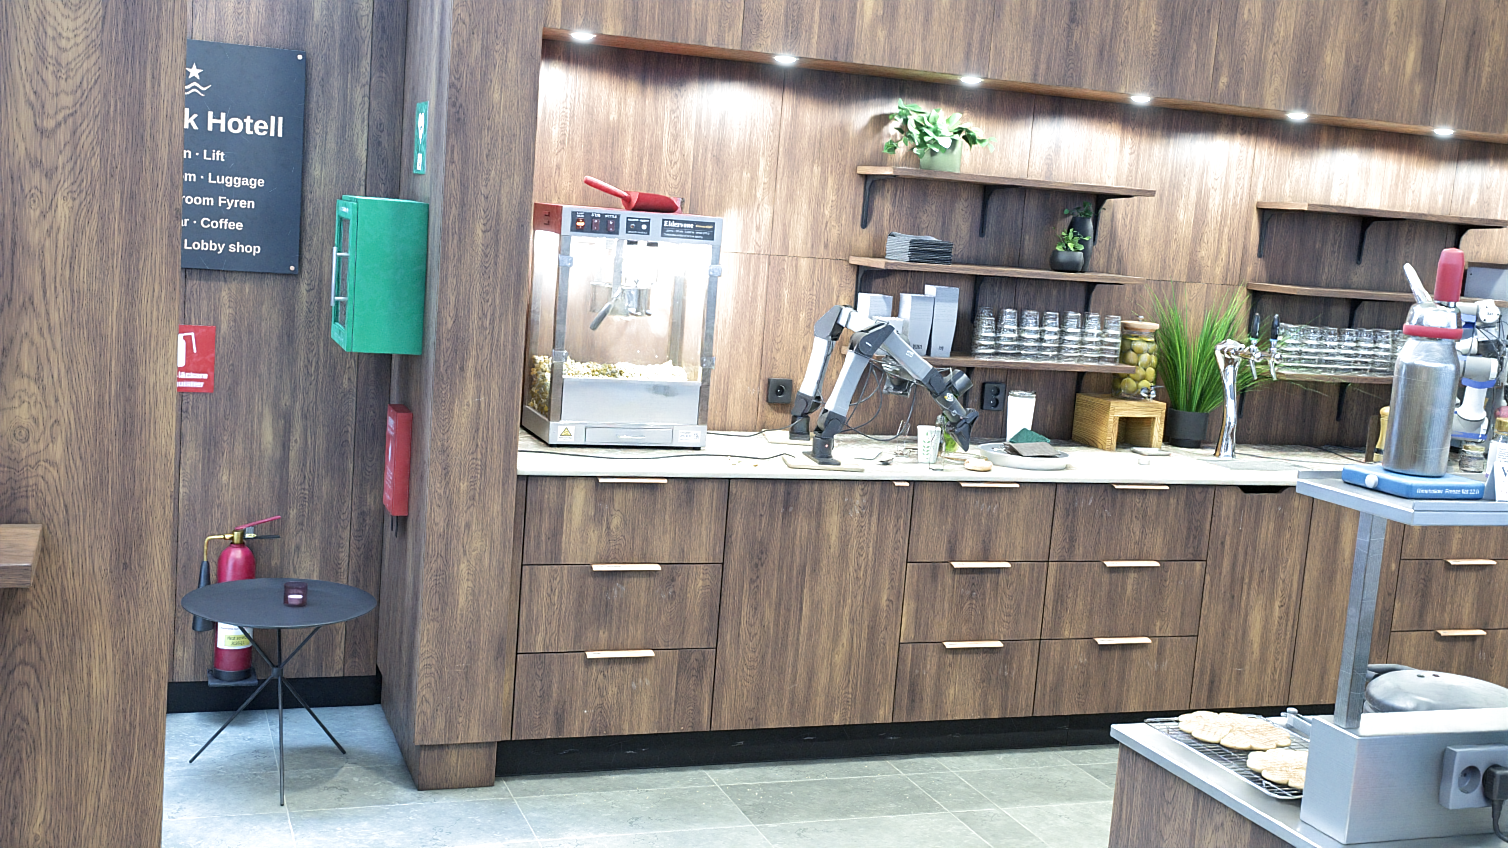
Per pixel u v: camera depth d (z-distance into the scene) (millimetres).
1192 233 5962
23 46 1521
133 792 1661
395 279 4424
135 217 1578
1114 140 5787
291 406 4926
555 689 4580
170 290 1599
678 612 4675
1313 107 5626
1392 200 6255
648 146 5191
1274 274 6118
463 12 4171
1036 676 5145
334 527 5029
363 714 5069
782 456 4923
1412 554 5601
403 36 4874
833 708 4902
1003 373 5776
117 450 1605
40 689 1615
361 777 4541
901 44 5051
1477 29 5817
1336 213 6031
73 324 1573
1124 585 5205
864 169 5397
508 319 4336
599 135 5130
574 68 5069
